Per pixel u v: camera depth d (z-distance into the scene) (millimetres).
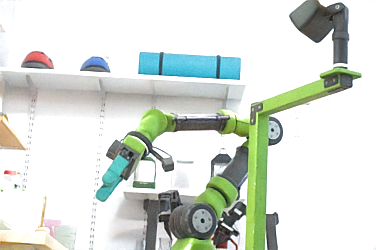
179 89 4257
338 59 1624
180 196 4055
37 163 4316
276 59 4440
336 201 4237
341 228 4201
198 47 4466
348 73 1600
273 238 3522
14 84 4373
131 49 4469
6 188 2416
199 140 4332
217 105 4380
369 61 4428
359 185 4256
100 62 4185
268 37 4473
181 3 4533
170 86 4215
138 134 1922
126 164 1855
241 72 4425
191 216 1939
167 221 3907
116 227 4222
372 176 4267
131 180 4284
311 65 4428
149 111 1976
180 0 4538
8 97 4412
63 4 4544
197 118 2019
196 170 4291
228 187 2006
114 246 4198
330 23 1694
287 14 4506
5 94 4416
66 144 4340
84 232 4219
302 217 4219
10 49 4482
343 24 1640
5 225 1828
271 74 4419
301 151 4305
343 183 4260
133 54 4462
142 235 4197
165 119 1971
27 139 4337
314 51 4448
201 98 4391
